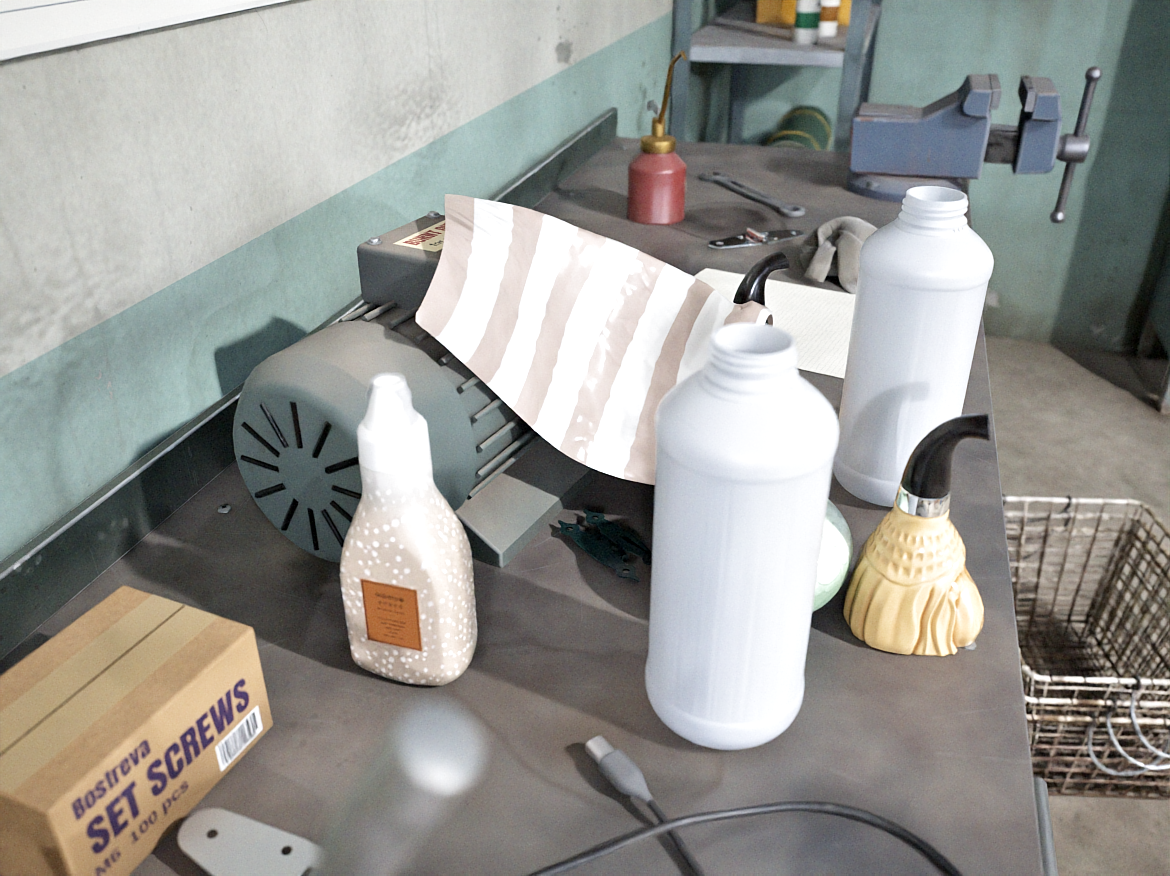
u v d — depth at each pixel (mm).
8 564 604
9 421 609
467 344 623
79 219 640
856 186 1460
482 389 648
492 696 577
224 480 782
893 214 1376
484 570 680
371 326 629
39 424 632
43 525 647
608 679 588
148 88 683
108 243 667
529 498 721
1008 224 3063
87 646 510
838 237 1182
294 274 886
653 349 721
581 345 718
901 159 1430
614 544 706
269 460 622
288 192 860
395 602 551
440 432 606
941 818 502
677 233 1307
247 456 631
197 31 722
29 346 616
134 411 714
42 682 487
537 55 1394
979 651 608
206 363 785
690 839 491
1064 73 2832
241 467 640
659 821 492
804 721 559
